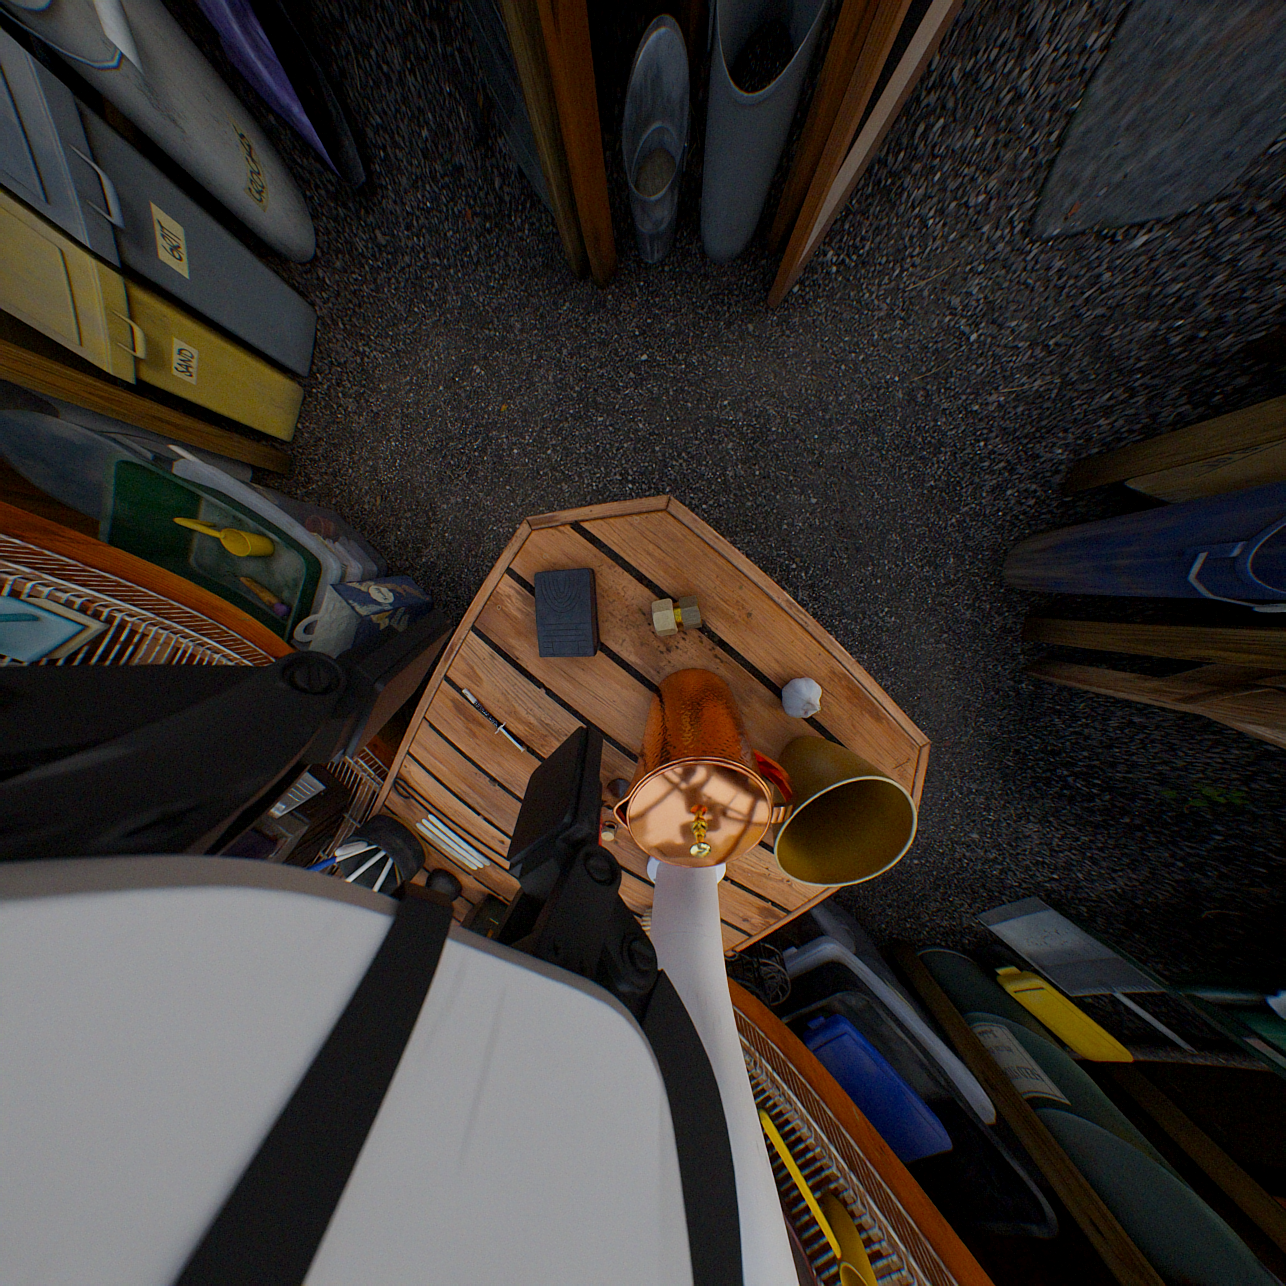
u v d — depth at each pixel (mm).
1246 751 1099
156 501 959
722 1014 275
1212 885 1203
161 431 1080
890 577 1105
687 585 413
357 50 1003
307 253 1102
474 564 1288
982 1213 1071
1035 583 964
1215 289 894
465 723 494
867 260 913
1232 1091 1310
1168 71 848
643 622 428
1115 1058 1304
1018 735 1160
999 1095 1195
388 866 557
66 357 1247
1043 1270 1380
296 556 1000
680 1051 54
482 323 1077
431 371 1140
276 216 1050
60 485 1085
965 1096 1116
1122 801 1172
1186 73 848
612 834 384
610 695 454
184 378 1063
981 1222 1070
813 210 722
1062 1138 1172
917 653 1145
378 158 1031
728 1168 52
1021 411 947
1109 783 1160
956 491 1005
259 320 1081
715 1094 55
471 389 1140
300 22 998
